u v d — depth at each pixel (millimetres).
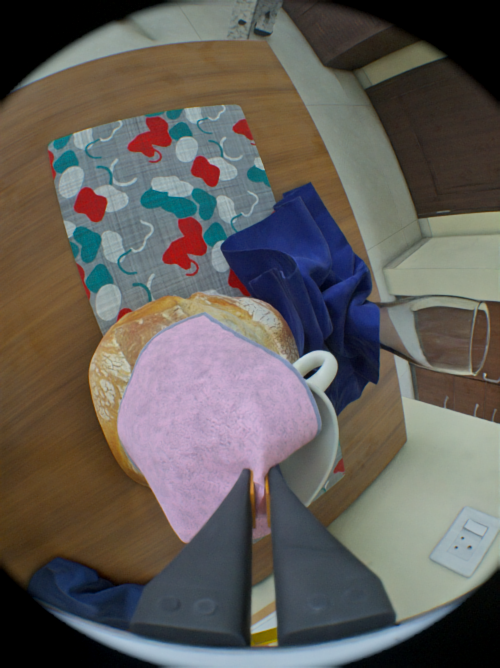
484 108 877
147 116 233
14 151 174
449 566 268
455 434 494
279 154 314
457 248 1361
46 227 208
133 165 237
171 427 131
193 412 129
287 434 118
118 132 223
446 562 278
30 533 211
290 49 1112
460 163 1244
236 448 113
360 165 1416
